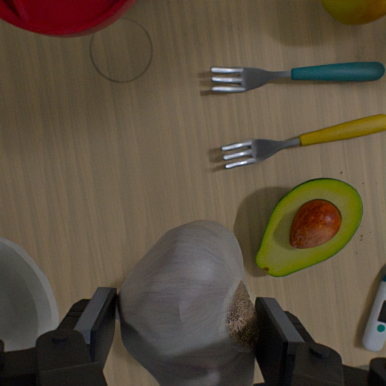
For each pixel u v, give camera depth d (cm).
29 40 33.5
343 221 31.5
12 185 34.8
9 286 29.6
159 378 12.2
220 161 34.9
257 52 33.9
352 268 36.2
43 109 34.2
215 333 11.8
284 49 33.9
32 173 34.7
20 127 34.3
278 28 33.7
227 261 12.3
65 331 9.6
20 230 35.3
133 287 12.6
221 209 35.4
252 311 13.0
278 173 35.1
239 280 13.1
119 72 33.9
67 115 34.2
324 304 36.5
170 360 11.6
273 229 32.8
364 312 36.7
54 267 35.7
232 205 35.4
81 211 35.2
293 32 33.8
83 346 9.3
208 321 11.6
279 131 34.7
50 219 35.2
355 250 36.0
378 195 35.5
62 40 33.5
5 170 34.7
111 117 34.3
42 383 7.0
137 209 35.3
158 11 33.4
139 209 35.3
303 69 32.8
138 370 37.0
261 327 13.2
